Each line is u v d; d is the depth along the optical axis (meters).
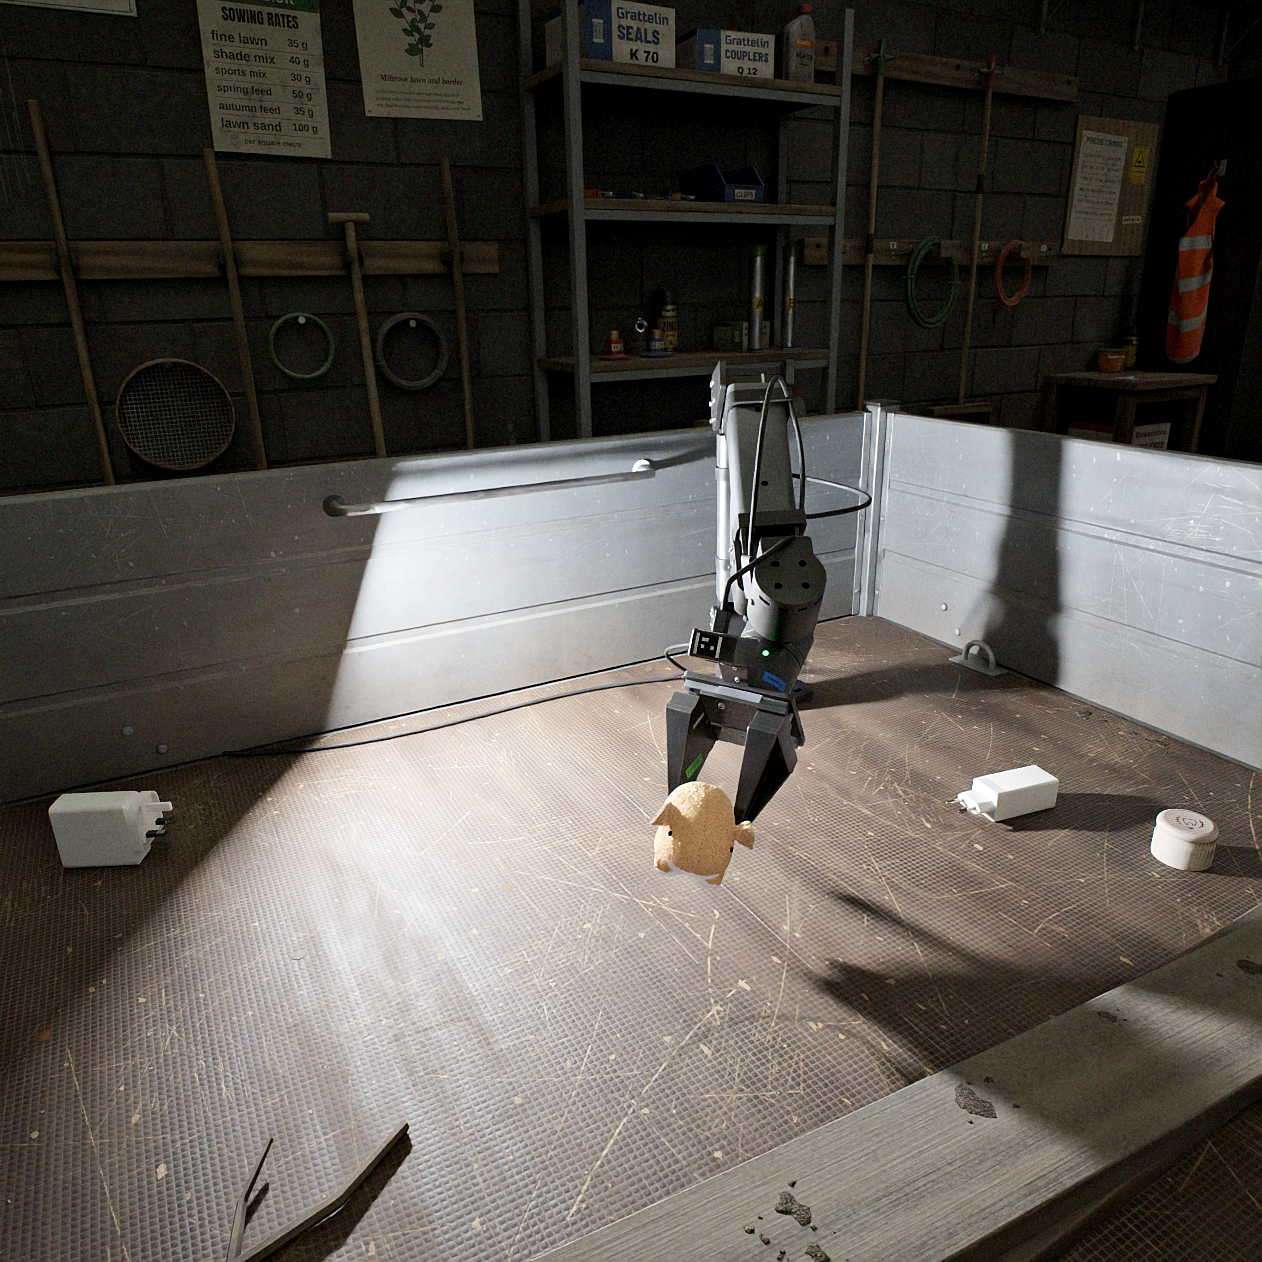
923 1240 0.461
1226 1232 0.505
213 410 2.549
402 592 1.116
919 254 3.445
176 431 2.521
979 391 3.940
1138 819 0.905
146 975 0.721
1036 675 1.227
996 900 0.790
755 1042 0.646
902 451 1.368
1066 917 0.766
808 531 1.395
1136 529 1.065
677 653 1.353
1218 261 3.920
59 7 2.133
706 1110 0.592
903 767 1.014
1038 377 4.090
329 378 2.671
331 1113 0.595
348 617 1.093
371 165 2.564
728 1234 0.467
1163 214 4.087
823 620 1.476
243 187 2.427
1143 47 3.828
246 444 2.616
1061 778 0.984
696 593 1.328
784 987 0.697
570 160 2.479
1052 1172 0.495
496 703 1.196
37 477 2.395
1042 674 1.218
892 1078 0.613
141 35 2.229
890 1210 0.477
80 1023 0.672
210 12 2.275
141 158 2.305
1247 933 0.675
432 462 1.087
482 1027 0.664
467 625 1.174
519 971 0.719
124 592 0.971
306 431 2.683
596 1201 0.533
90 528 0.936
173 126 2.313
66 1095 0.610
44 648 0.947
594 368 2.685
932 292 3.658
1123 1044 0.579
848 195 3.338
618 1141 0.572
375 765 1.043
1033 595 1.210
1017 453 1.190
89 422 2.415
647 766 1.029
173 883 0.836
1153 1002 0.612
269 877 0.842
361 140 2.528
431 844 0.889
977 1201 0.481
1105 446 1.081
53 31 2.144
